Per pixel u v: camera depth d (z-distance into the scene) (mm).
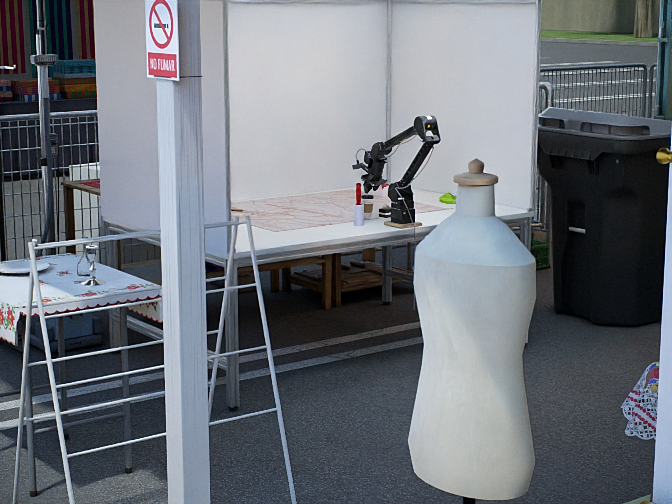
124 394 4937
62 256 5335
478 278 2632
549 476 4970
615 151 6817
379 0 7300
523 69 6578
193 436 3229
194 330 3180
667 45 10032
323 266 7508
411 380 6187
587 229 7135
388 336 6970
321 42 7135
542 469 5042
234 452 5227
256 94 6938
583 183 7107
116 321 6547
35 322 6693
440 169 7188
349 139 7356
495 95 6765
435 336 2746
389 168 7540
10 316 4522
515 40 6599
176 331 3163
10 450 5250
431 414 2775
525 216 6601
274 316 7395
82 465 5085
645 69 11839
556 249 7365
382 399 5901
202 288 3175
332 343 6829
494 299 2629
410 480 4929
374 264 8236
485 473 2696
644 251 7066
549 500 4737
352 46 7264
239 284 7945
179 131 3066
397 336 6970
